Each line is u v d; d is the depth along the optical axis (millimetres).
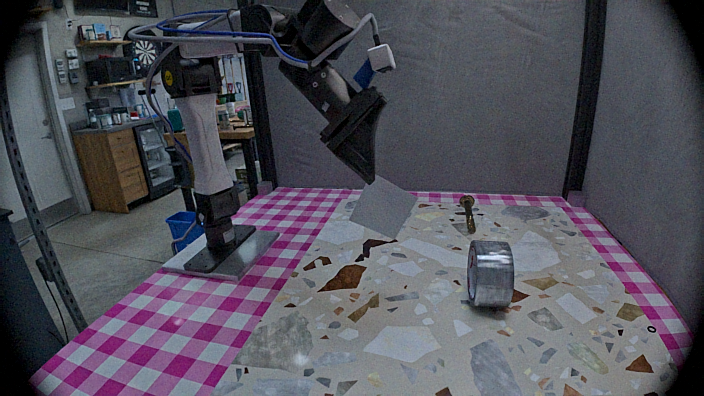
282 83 1021
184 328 515
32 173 2867
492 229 779
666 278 509
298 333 499
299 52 409
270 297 585
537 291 554
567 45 798
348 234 794
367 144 450
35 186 2904
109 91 3560
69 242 2740
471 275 572
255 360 451
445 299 554
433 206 926
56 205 3142
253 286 619
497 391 381
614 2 670
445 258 673
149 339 490
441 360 435
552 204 894
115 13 3494
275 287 613
